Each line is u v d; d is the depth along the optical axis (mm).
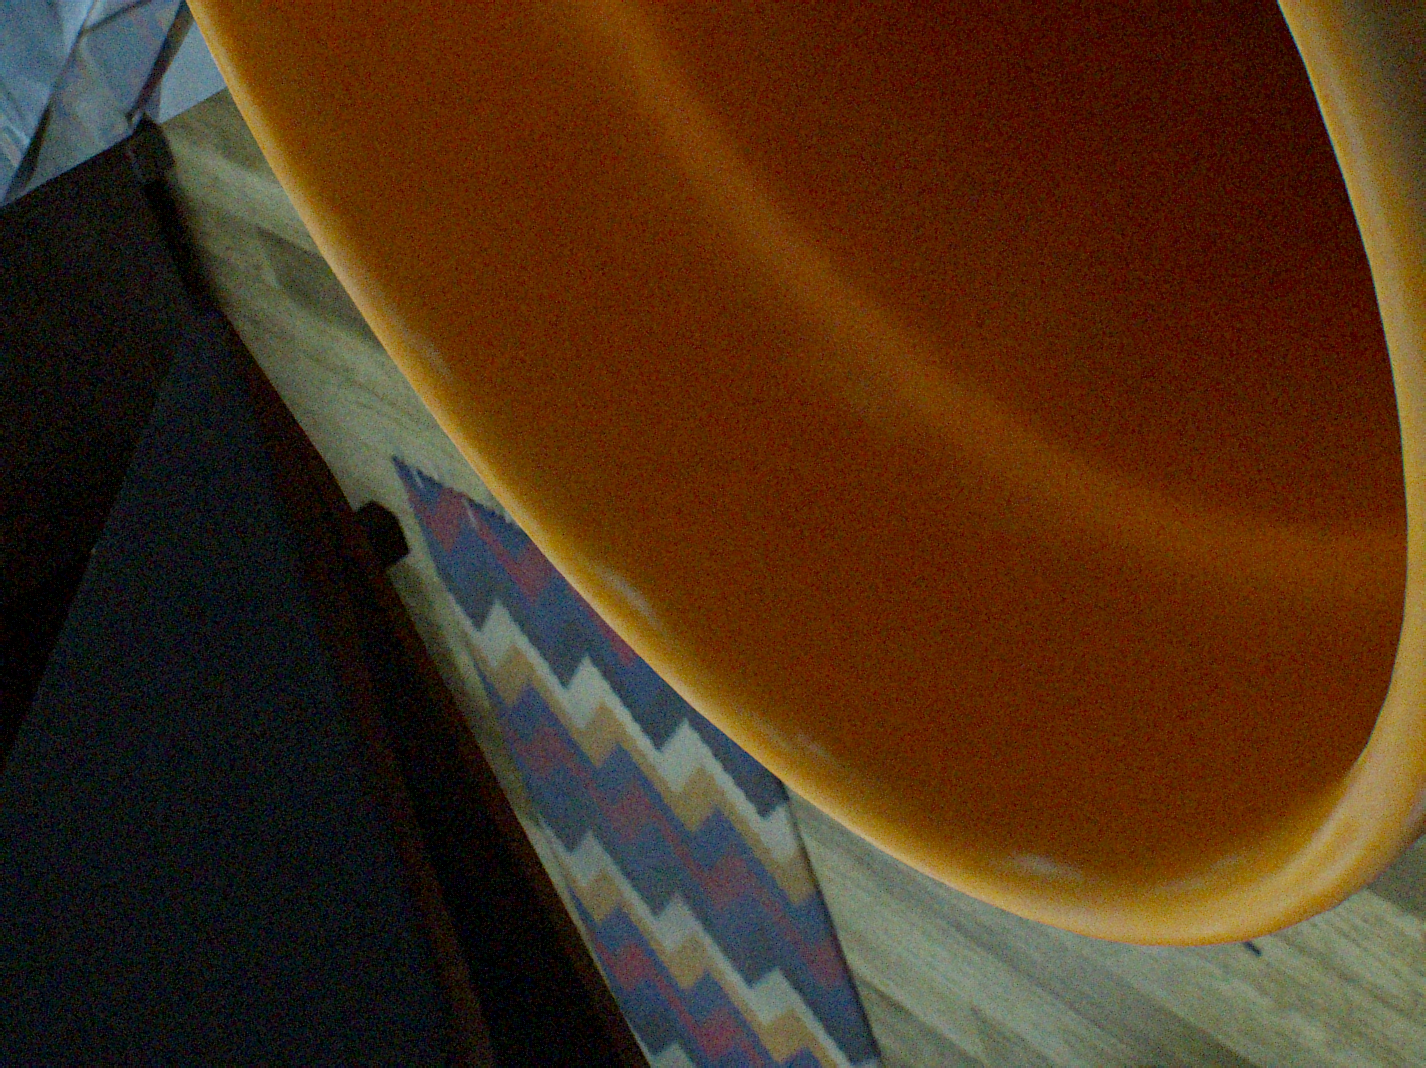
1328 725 185
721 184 253
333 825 74
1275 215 241
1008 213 248
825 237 249
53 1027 72
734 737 227
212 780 80
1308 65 125
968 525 234
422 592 3345
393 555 3279
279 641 86
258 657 85
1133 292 240
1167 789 195
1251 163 245
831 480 240
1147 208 245
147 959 73
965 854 204
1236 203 243
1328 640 199
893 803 213
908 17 256
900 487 238
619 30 253
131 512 100
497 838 99
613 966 3475
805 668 228
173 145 3250
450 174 250
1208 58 253
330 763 77
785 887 2818
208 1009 69
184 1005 70
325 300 3082
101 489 3336
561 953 96
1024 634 222
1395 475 205
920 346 243
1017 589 227
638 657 2828
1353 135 125
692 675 231
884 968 2721
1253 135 247
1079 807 200
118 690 88
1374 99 124
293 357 3288
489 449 244
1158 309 238
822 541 236
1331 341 226
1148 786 197
